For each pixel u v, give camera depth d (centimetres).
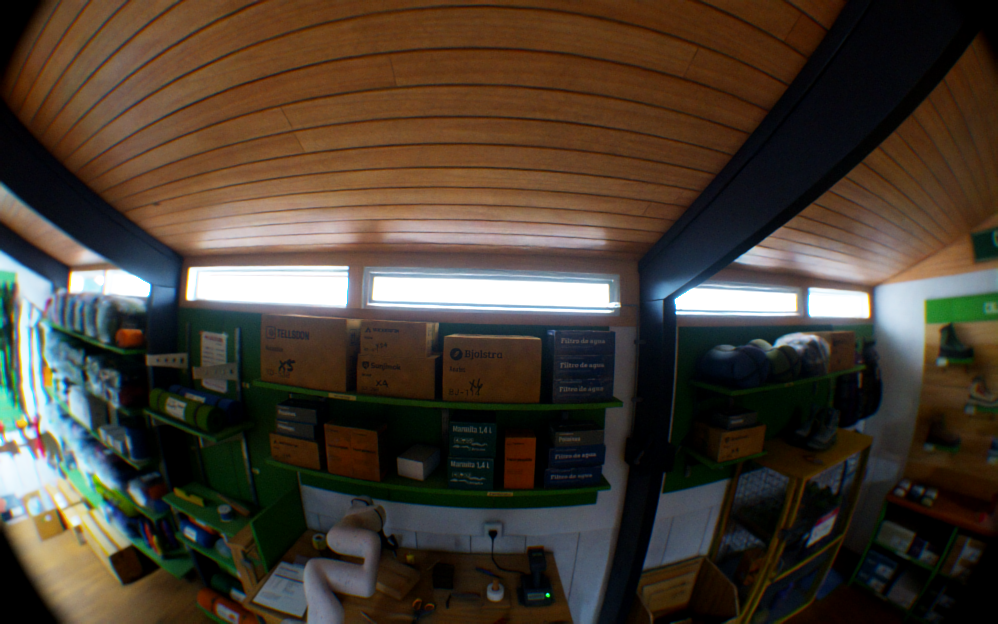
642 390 118.1
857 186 59.9
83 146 33.4
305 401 101.6
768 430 123.9
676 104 54.0
